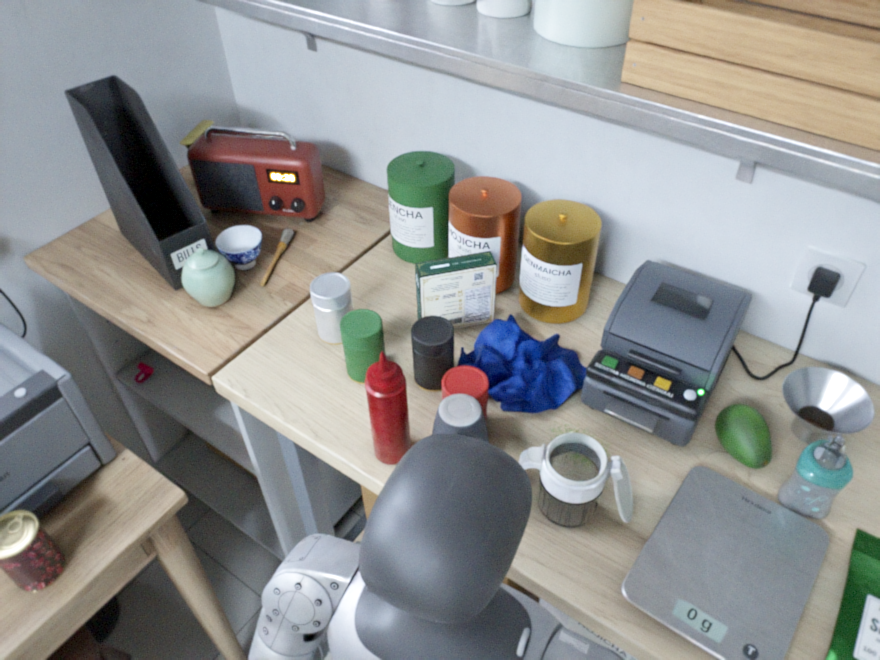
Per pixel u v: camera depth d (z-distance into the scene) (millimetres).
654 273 1065
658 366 995
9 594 1028
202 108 1601
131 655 1690
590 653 606
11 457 1022
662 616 819
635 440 1032
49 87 1295
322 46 1397
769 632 803
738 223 1089
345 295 1128
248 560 1868
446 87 1273
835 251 1023
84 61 1330
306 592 644
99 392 1681
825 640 816
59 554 1047
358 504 1988
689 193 1109
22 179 1322
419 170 1248
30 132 1299
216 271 1211
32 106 1283
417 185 1217
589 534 923
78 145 1389
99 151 1224
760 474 985
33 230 1381
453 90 1268
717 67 742
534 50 886
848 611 818
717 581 849
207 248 1292
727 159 1039
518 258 1347
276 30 1448
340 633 624
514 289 1282
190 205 1280
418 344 1044
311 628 656
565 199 1263
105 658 1504
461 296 1160
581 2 853
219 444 1507
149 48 1432
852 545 901
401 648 587
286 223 1443
